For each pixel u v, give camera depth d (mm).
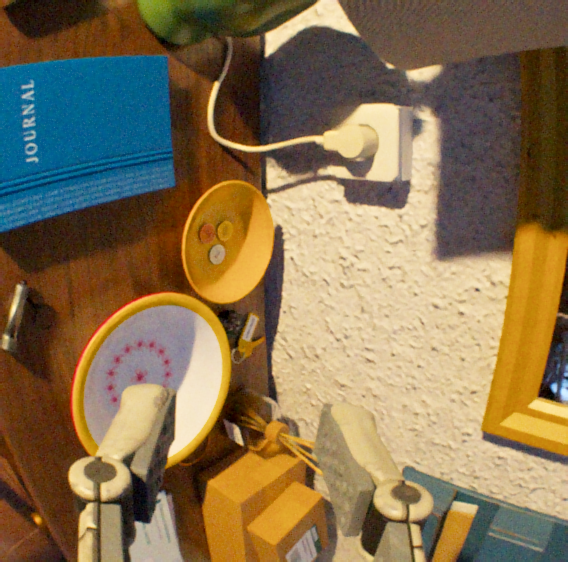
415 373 548
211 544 647
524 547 421
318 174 558
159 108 422
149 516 76
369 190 519
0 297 344
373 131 448
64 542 429
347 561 746
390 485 80
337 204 553
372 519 76
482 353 482
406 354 549
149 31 400
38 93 313
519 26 207
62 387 415
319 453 109
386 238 523
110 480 67
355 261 560
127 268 459
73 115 348
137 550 516
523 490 482
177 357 533
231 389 633
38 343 386
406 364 553
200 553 645
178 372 538
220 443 636
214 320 514
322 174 554
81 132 360
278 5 325
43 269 378
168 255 500
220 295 545
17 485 1108
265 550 578
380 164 455
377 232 529
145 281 482
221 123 516
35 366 386
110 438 81
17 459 376
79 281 414
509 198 417
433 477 563
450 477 552
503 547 440
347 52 480
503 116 394
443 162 452
